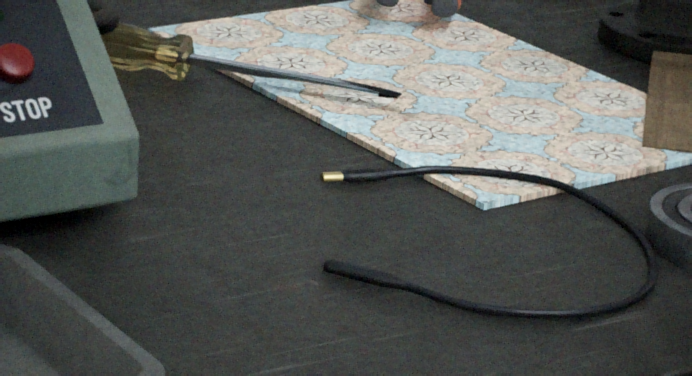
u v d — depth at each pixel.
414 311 1.039
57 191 1.087
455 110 1.328
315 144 1.262
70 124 1.088
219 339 0.992
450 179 1.208
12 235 1.094
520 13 1.571
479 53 1.449
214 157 1.228
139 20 1.483
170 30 1.449
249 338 0.995
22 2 1.115
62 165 1.083
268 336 0.999
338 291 1.055
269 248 1.102
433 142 1.267
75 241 1.093
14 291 0.965
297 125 1.292
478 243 1.130
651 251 1.123
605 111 1.347
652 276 1.090
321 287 1.059
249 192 1.178
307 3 1.555
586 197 1.192
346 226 1.139
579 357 1.001
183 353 0.975
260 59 1.400
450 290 1.067
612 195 1.215
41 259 1.067
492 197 1.185
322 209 1.161
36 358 0.946
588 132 1.305
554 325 1.035
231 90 1.348
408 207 1.173
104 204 1.107
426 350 0.997
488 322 1.032
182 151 1.234
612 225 1.169
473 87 1.375
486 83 1.386
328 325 1.016
